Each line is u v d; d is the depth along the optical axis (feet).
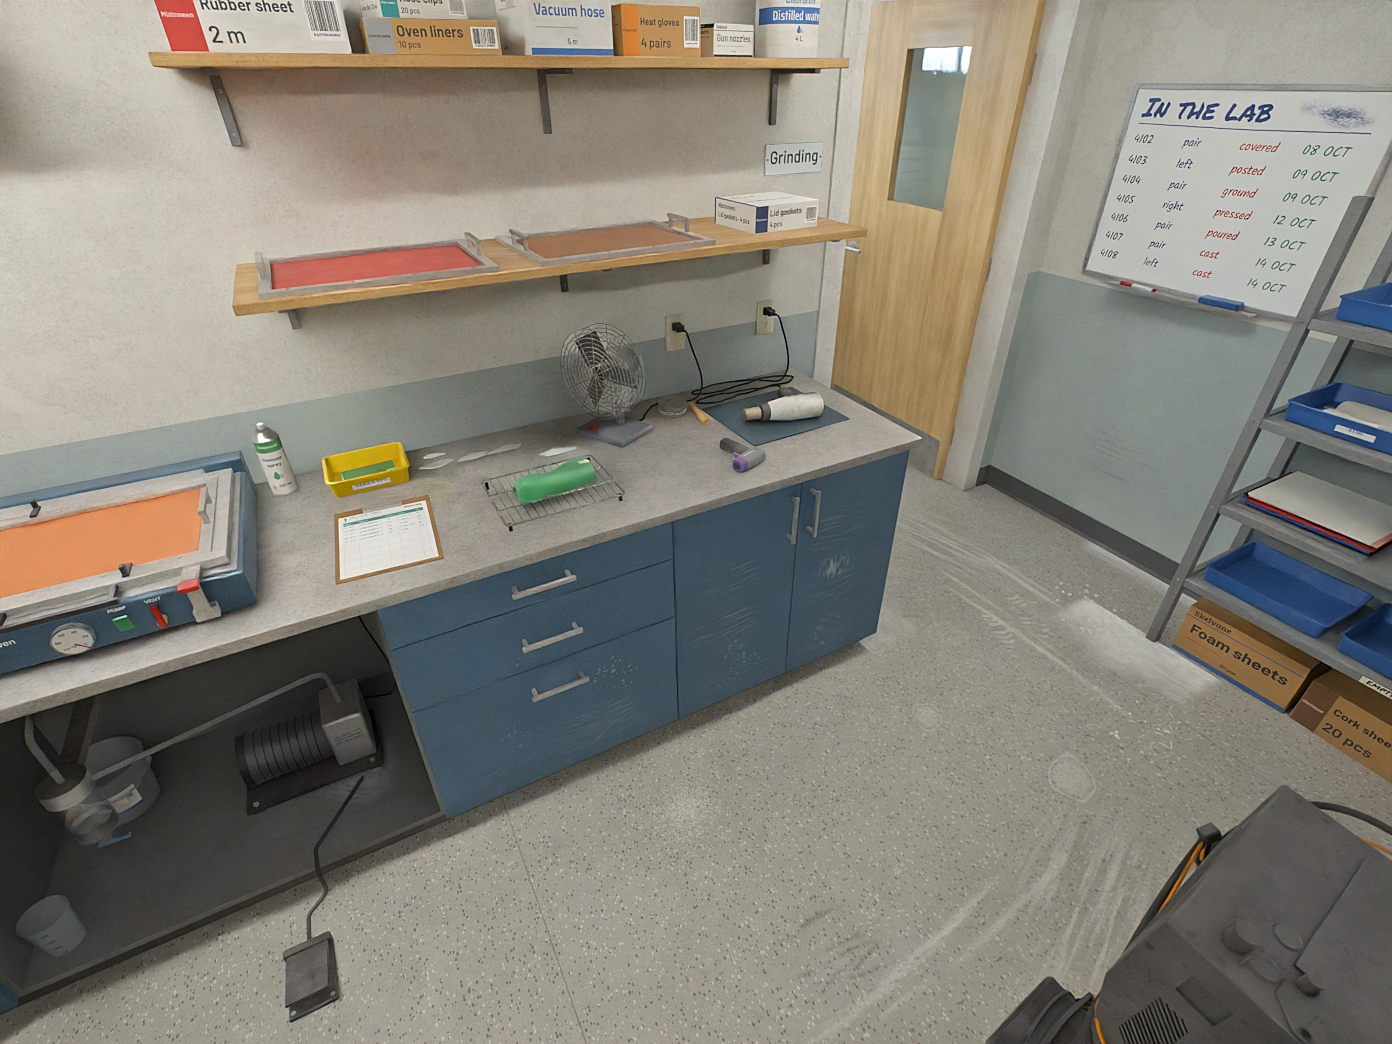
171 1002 5.046
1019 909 5.586
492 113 5.498
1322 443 6.245
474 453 6.323
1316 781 6.588
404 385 6.167
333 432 6.062
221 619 4.407
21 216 4.483
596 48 5.031
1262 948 1.534
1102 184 8.577
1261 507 6.934
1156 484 8.974
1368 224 6.539
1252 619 7.164
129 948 5.100
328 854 5.670
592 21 4.935
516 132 5.645
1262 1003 1.448
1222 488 7.079
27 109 4.273
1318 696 6.947
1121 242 8.523
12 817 5.274
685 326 7.282
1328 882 1.662
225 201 4.950
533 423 6.959
